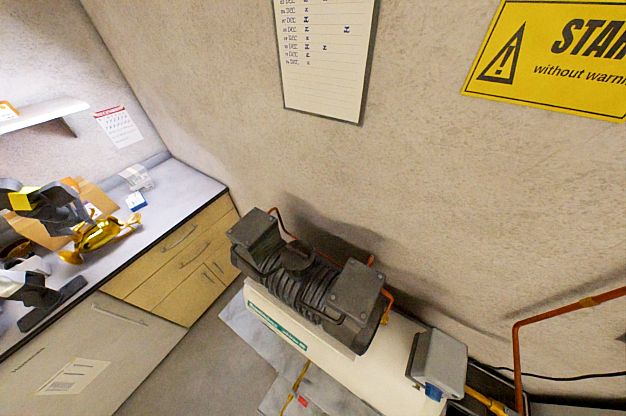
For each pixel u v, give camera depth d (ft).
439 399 1.141
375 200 1.823
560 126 0.861
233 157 2.791
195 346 4.126
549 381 2.060
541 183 1.037
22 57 2.262
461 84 0.975
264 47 1.449
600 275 1.138
